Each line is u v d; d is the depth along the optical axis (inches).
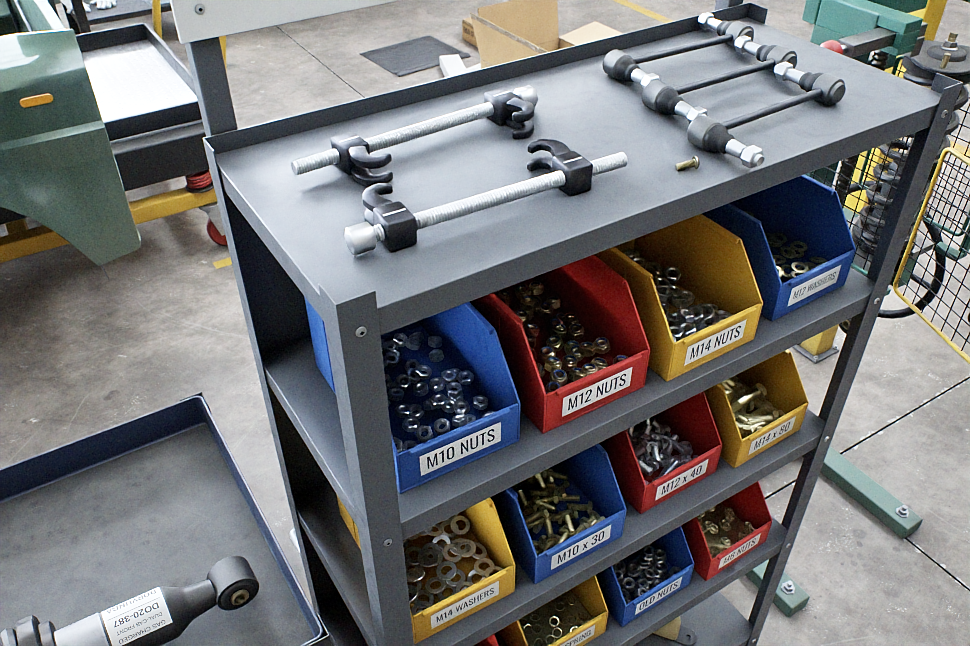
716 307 43.77
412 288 27.86
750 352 42.10
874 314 47.17
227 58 175.50
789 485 85.95
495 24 137.24
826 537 80.92
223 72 33.83
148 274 115.21
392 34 186.01
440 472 35.72
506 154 35.16
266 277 39.98
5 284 113.52
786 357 51.75
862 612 74.64
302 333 43.00
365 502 31.84
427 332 43.10
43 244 105.49
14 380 98.65
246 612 39.34
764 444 51.15
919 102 39.00
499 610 43.21
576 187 32.30
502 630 53.40
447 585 43.96
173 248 120.17
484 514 43.91
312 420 38.49
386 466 31.37
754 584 76.90
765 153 35.15
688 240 44.37
